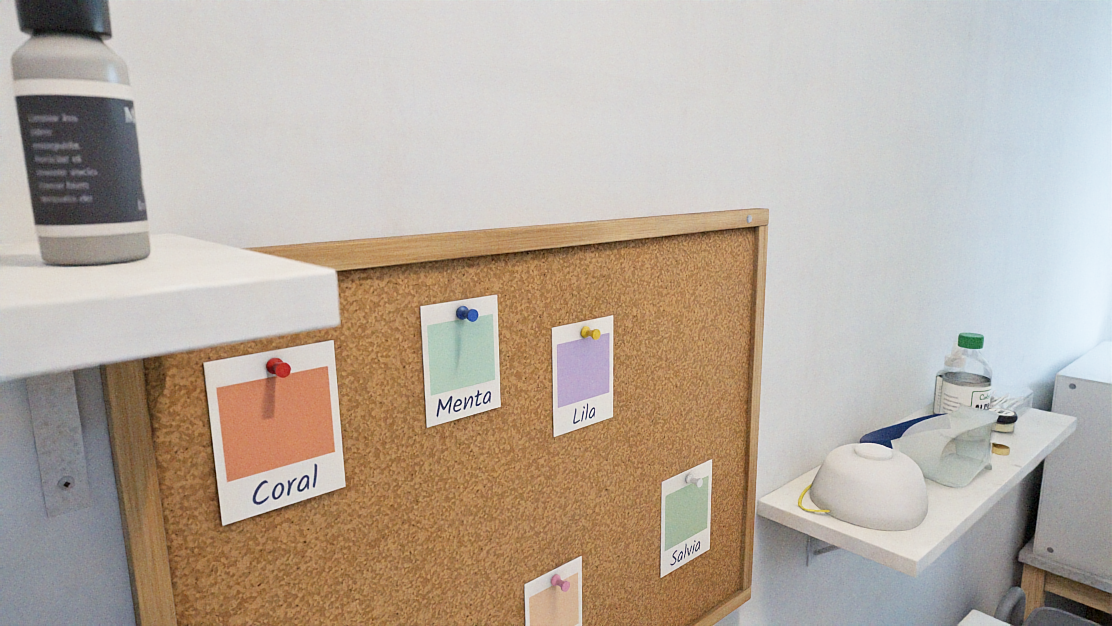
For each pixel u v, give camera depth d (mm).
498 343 485
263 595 399
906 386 1013
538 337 511
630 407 590
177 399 354
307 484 405
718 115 636
